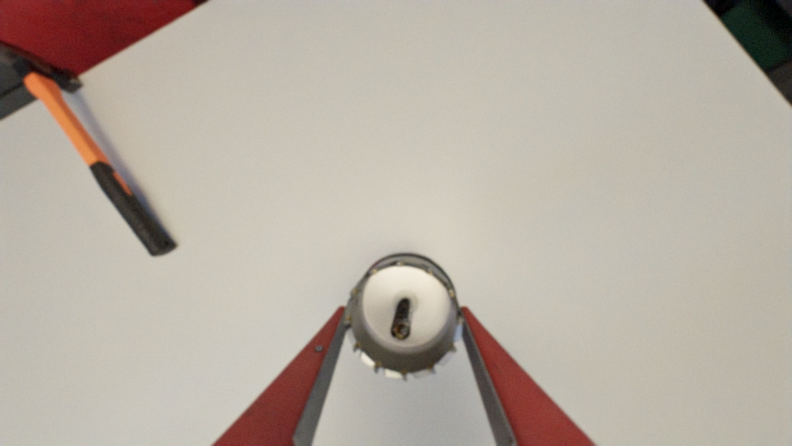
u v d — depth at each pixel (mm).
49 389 414
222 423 395
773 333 368
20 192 450
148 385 407
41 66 412
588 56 421
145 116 452
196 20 465
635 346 375
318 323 402
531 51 427
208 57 457
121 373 411
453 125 421
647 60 415
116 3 483
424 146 421
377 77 437
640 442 363
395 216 412
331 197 421
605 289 385
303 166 428
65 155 453
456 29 437
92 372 413
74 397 411
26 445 408
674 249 385
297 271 412
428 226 408
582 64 420
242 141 438
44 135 459
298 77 444
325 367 109
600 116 410
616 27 423
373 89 435
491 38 433
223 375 402
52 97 398
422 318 168
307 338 401
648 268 385
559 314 385
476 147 416
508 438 80
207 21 464
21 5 427
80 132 402
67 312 425
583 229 395
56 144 456
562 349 380
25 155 457
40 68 409
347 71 440
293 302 407
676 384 368
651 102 408
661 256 385
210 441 394
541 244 396
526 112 417
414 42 439
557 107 415
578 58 421
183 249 425
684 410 364
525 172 408
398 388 387
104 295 425
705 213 388
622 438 365
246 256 418
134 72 462
